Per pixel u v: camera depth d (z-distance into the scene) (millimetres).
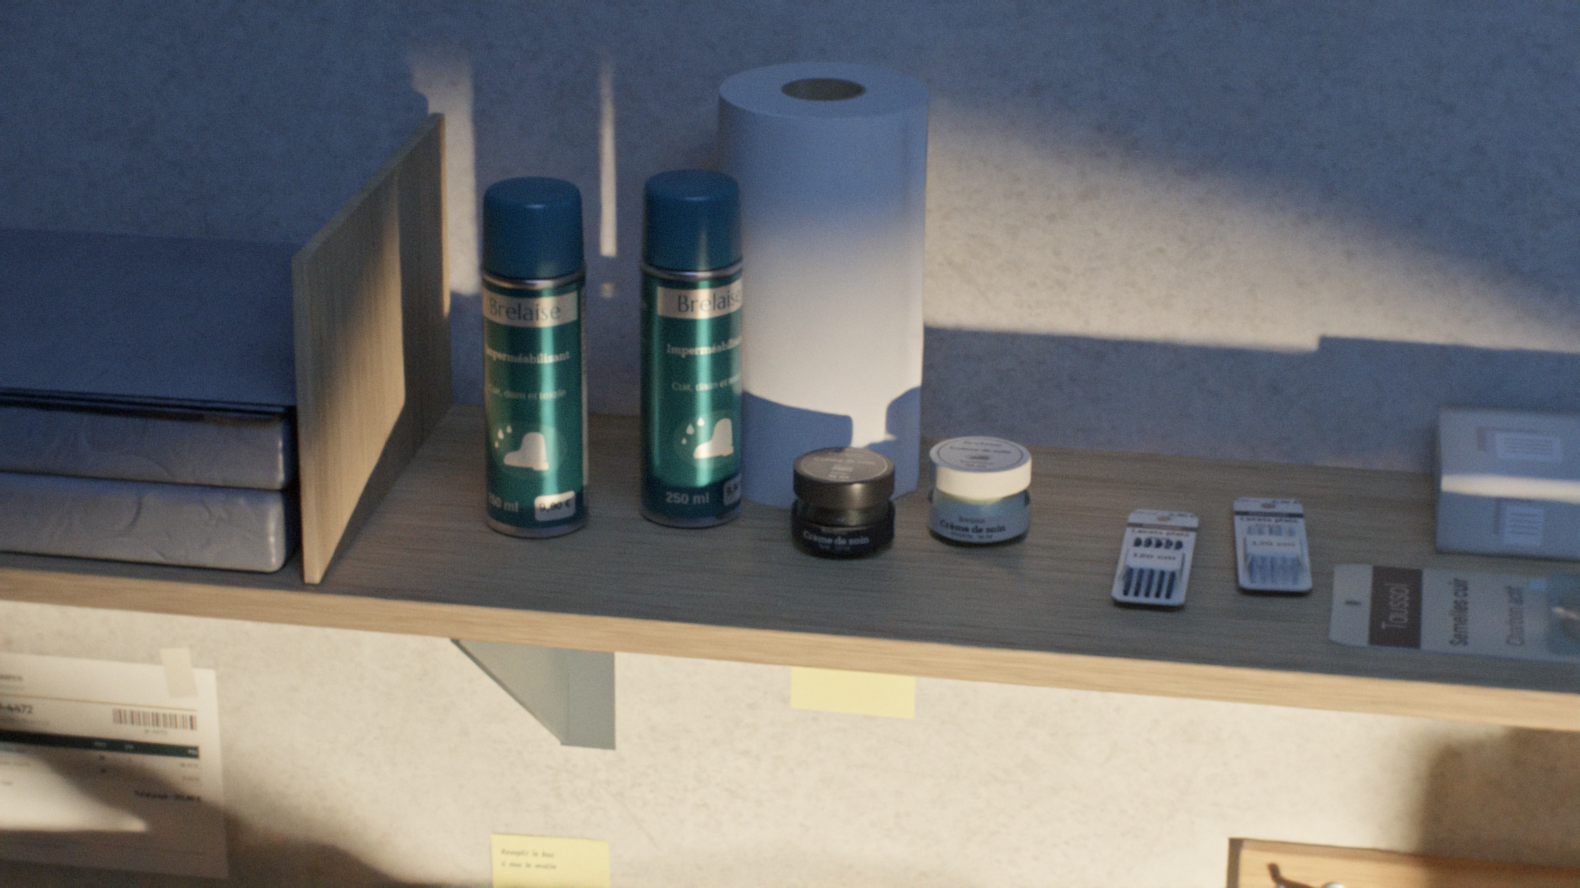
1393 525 1991
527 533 1958
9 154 2160
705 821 2244
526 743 2245
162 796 2304
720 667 2203
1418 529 1986
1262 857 2168
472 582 1906
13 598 1923
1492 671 1814
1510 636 1850
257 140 2129
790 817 2232
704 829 2246
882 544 1939
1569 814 2141
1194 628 1860
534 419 1934
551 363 1924
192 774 2294
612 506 2006
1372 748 2147
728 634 1857
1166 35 2012
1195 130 2029
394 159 1997
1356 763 2153
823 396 1977
